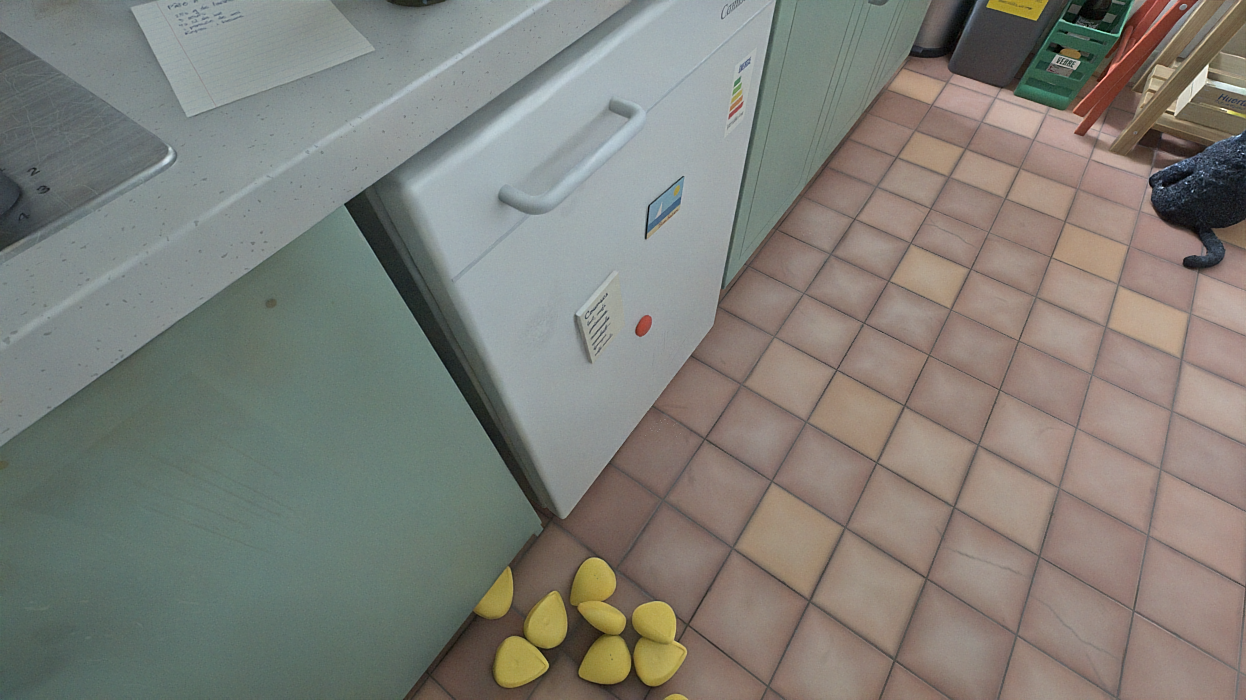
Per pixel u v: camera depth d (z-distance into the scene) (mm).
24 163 260
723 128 707
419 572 647
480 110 380
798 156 1191
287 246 306
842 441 1135
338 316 360
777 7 716
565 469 857
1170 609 956
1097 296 1335
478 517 711
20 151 265
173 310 253
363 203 392
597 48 424
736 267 1218
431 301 482
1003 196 1531
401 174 344
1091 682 898
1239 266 1382
